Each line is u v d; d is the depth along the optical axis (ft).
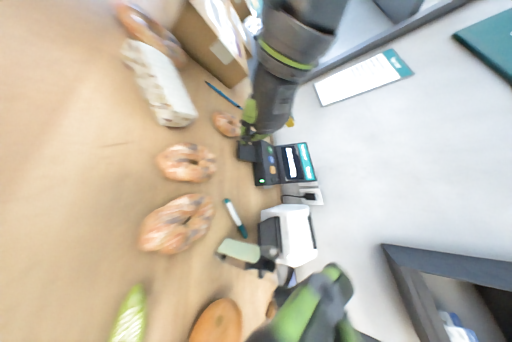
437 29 1.228
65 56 0.372
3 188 0.255
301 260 0.816
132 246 0.387
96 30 0.451
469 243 0.849
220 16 0.848
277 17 0.226
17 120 0.286
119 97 0.456
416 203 1.022
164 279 0.430
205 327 0.419
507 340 0.700
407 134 1.156
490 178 0.867
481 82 0.995
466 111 1.000
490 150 0.895
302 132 1.757
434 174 1.008
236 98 1.263
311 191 1.464
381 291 1.006
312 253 0.881
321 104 1.705
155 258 0.425
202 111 0.802
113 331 0.303
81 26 0.419
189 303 0.473
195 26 0.675
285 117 0.547
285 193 1.667
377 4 1.602
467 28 1.085
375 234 1.106
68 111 0.350
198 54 0.826
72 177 0.328
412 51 1.294
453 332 0.689
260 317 0.761
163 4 0.728
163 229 0.405
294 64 0.303
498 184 0.845
